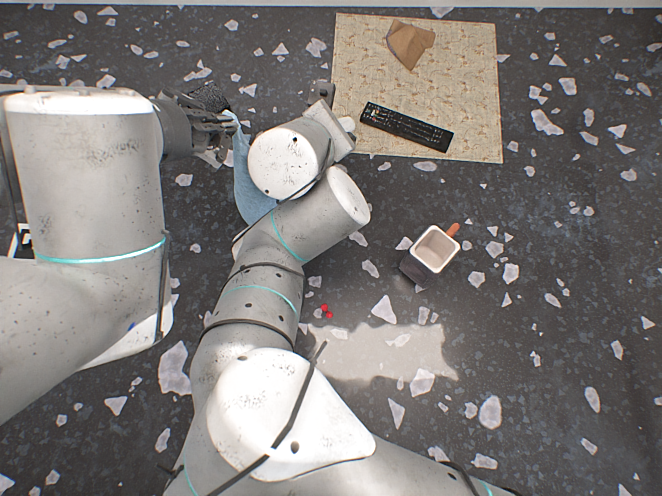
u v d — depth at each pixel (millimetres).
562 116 1059
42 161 315
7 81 1071
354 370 863
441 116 1053
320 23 1141
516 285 923
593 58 1115
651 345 886
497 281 925
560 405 847
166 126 504
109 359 368
